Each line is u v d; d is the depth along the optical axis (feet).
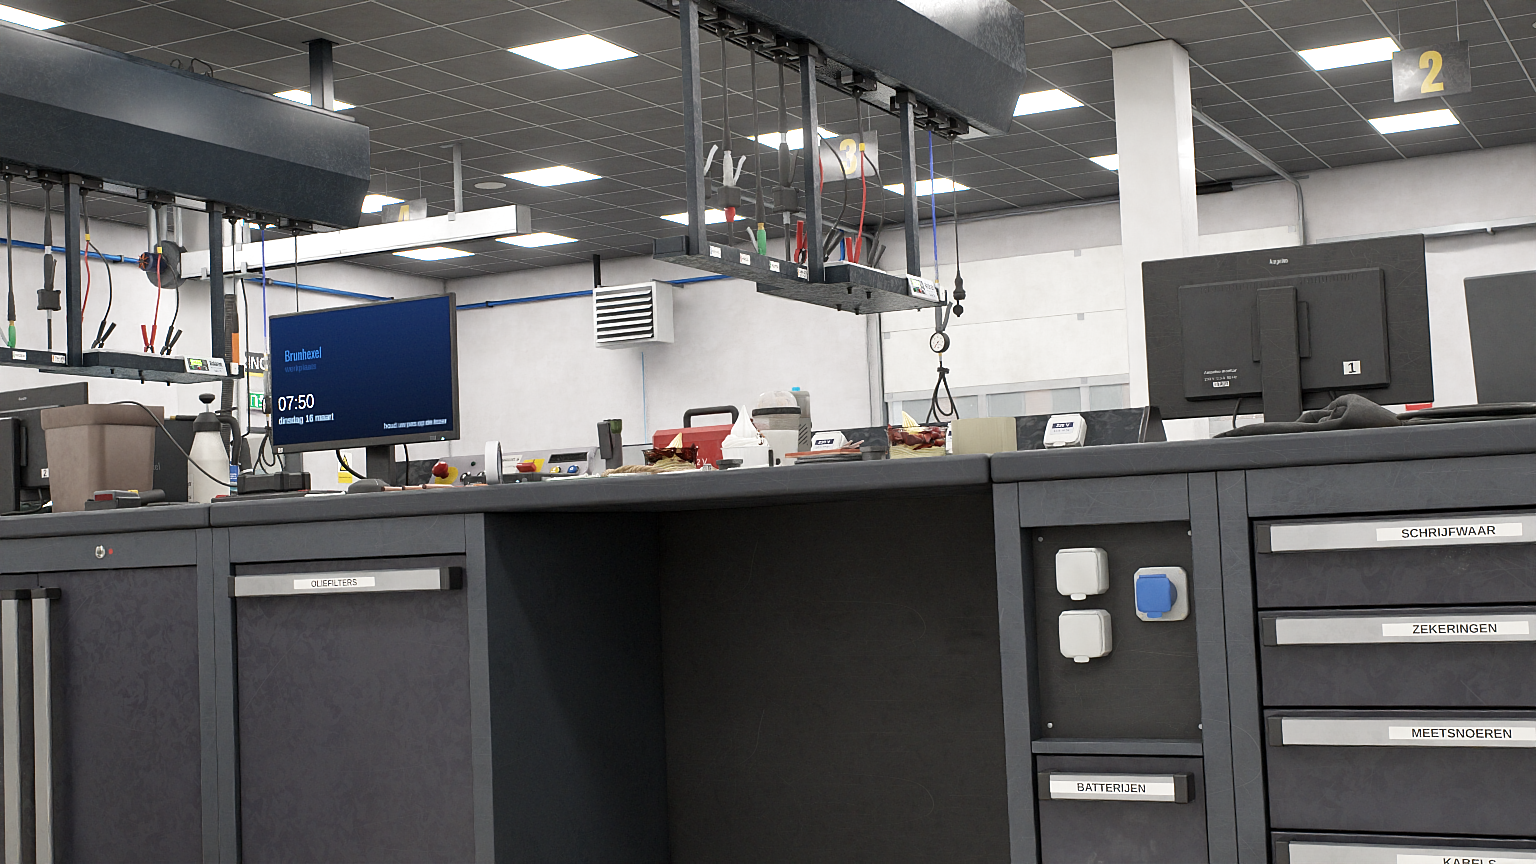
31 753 13.678
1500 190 50.934
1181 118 38.701
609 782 12.951
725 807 13.401
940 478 10.438
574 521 12.782
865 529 12.982
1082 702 10.249
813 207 24.135
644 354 63.063
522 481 13.218
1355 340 12.124
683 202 54.112
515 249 61.036
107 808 13.317
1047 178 52.776
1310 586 9.580
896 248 58.996
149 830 13.128
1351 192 52.718
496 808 11.805
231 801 12.747
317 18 34.662
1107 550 10.216
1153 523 10.105
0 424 18.031
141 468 15.837
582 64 38.521
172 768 13.053
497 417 65.703
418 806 12.083
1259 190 53.889
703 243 21.504
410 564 12.183
